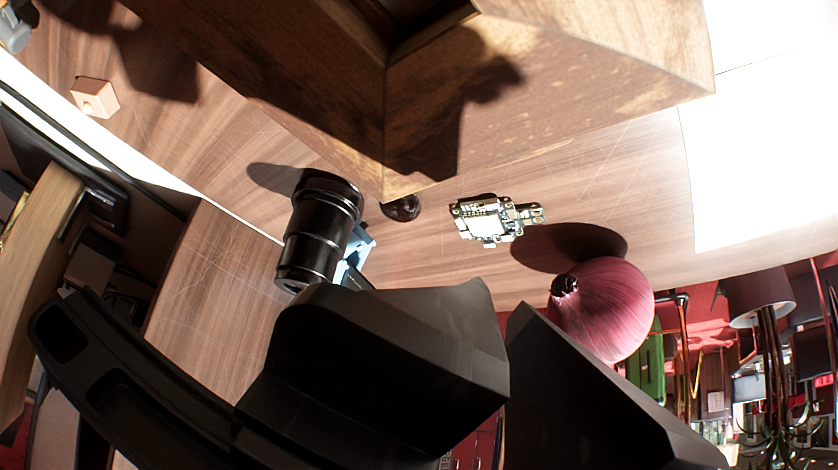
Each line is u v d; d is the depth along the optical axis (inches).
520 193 6.81
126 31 4.08
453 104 3.90
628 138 4.96
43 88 5.12
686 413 46.25
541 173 6.17
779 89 3.04
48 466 28.33
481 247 9.04
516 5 2.63
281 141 6.51
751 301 41.56
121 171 8.28
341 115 4.35
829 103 2.64
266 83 4.03
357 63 3.49
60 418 34.61
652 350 58.17
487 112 3.96
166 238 13.01
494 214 7.26
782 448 26.10
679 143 4.71
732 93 3.51
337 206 7.13
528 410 3.14
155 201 9.36
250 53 3.57
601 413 2.25
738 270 7.72
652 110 3.43
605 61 2.98
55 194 7.48
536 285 10.67
